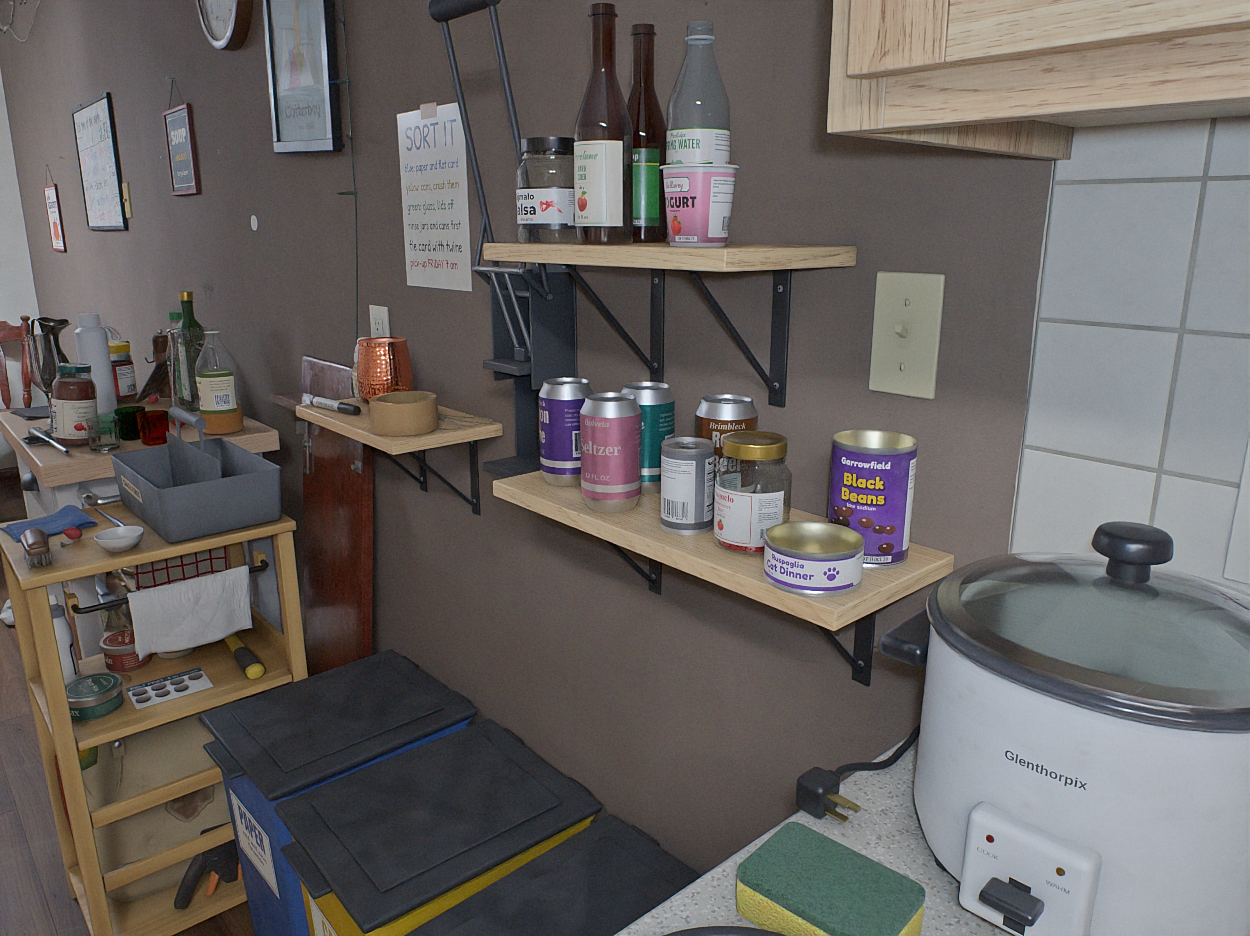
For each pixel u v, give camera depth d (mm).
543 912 1054
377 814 1231
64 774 1428
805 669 993
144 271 2854
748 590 775
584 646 1316
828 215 868
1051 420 738
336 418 1417
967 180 757
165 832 1686
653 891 1088
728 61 928
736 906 531
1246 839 444
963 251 771
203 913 1637
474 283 1373
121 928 1598
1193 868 447
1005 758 486
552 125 1165
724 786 1131
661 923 524
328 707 1507
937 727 537
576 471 1035
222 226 2209
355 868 1131
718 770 1135
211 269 2331
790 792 1044
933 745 543
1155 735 434
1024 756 477
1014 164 724
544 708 1432
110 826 1635
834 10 487
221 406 1902
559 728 1408
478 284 1365
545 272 1135
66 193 3590
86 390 1797
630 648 1231
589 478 941
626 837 1191
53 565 1389
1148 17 358
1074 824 465
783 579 741
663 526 893
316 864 1142
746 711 1077
